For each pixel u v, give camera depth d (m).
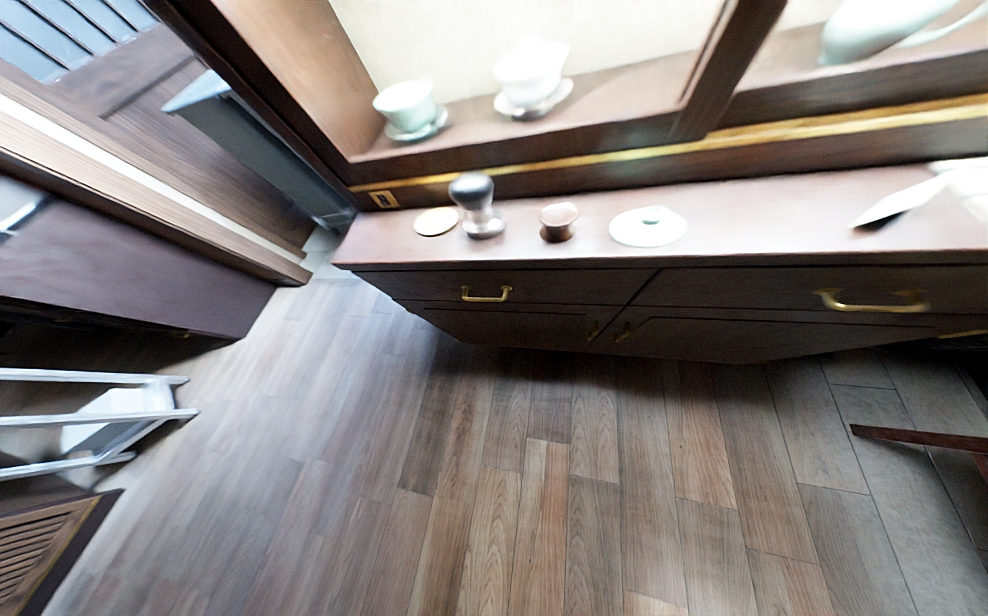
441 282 0.417
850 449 0.704
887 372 0.761
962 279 0.247
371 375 1.175
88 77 0.936
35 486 1.132
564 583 0.714
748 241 0.254
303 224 1.769
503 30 0.340
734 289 0.322
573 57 0.358
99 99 0.962
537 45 0.289
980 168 0.232
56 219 0.900
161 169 1.076
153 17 1.078
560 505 0.795
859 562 0.612
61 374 1.052
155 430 1.325
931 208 0.229
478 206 0.289
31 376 0.991
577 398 0.925
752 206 0.271
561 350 0.920
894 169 0.254
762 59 0.292
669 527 0.716
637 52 0.345
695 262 0.272
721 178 0.295
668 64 0.332
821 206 0.253
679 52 0.339
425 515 0.867
